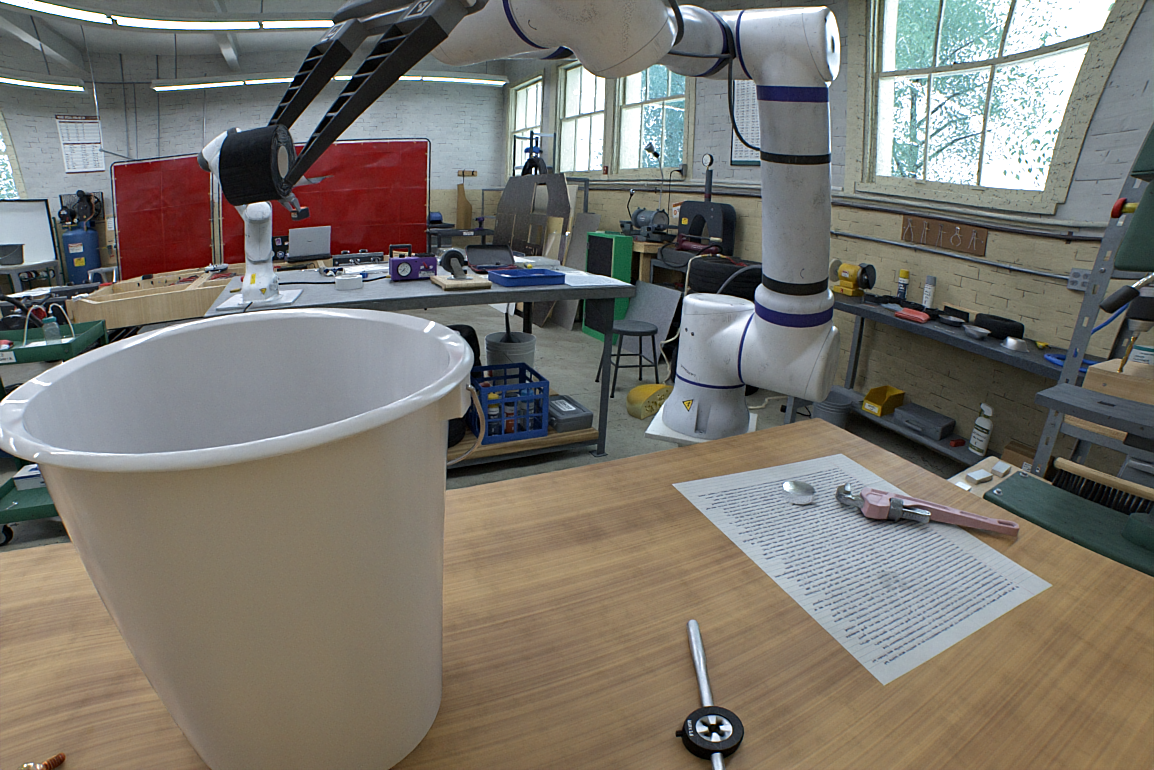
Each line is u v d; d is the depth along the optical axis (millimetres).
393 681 294
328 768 280
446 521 628
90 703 319
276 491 207
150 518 188
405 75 6635
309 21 3927
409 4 293
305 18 3933
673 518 649
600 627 473
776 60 772
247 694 237
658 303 4639
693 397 1190
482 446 2625
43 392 243
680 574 547
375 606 265
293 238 4274
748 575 543
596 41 432
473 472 2677
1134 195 874
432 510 300
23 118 5564
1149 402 962
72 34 5134
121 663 358
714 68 818
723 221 4381
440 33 271
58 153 5833
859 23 2890
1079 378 1659
